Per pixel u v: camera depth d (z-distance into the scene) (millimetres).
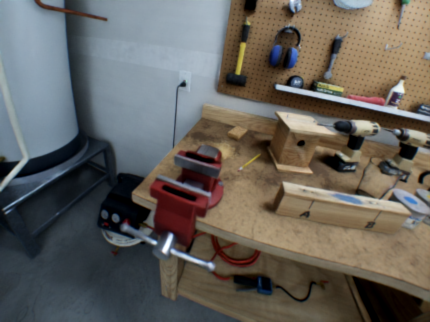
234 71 829
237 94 859
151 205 391
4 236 775
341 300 636
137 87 1049
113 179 1297
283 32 719
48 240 813
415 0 546
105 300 645
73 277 693
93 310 607
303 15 678
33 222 878
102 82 1124
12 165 694
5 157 671
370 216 355
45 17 673
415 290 266
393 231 356
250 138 790
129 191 899
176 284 621
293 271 751
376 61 647
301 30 697
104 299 647
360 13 616
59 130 854
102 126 1258
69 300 618
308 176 568
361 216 360
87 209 1065
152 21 893
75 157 943
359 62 668
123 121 1173
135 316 617
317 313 590
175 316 642
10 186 681
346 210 362
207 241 862
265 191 476
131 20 926
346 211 363
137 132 1165
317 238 346
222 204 413
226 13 782
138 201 402
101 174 1403
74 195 1141
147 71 994
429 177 627
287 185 399
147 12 886
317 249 320
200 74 908
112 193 869
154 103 1048
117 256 837
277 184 511
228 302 607
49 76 752
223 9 780
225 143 710
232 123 897
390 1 572
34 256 722
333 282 705
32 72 671
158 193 267
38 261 715
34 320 560
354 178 581
